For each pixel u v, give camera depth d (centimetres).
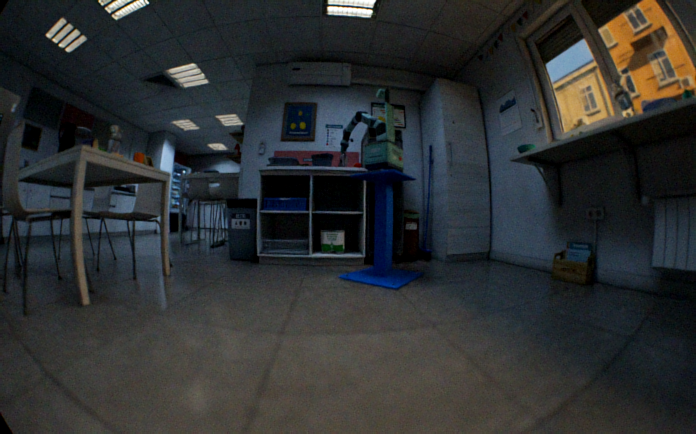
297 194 253.9
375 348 66.6
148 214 123.3
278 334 73.0
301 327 80.6
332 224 257.7
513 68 161.6
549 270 136.7
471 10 149.3
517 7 124.3
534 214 159.4
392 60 256.9
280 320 85.2
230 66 245.3
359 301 113.0
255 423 30.6
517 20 132.8
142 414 20.3
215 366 47.1
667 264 34.7
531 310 79.5
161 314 68.4
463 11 153.6
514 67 159.8
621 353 27.1
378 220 164.0
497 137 205.5
